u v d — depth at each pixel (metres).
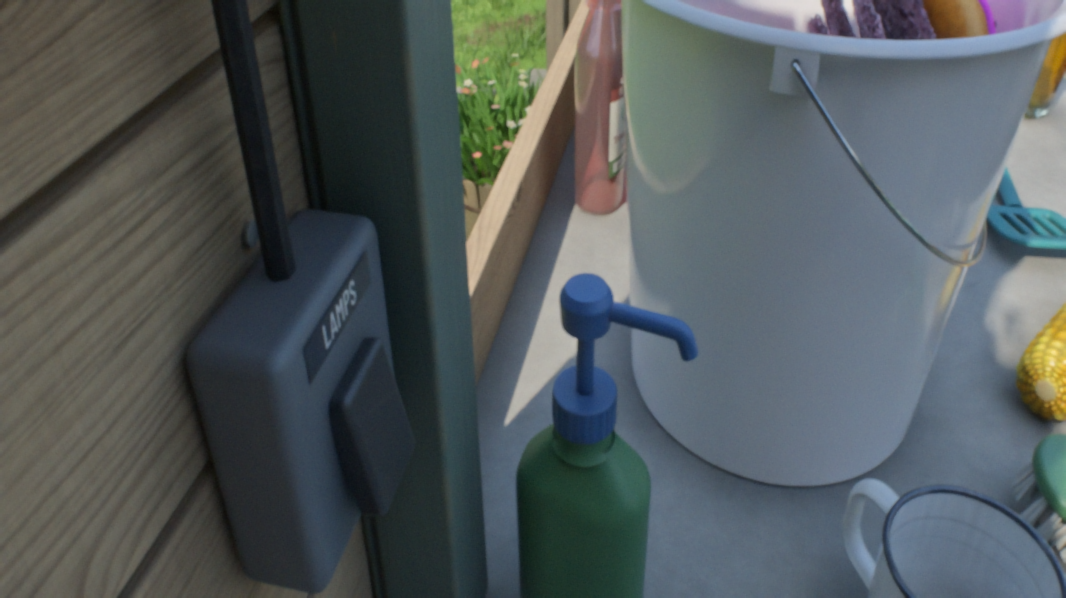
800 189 0.425
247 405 0.252
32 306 0.196
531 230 0.755
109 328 0.223
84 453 0.218
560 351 0.645
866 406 0.506
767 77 0.402
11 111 0.185
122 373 0.229
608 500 0.399
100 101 0.212
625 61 0.500
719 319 0.491
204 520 0.276
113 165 0.219
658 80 0.455
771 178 0.428
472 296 0.579
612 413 0.391
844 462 0.531
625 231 0.771
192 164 0.251
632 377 0.622
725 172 0.441
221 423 0.258
